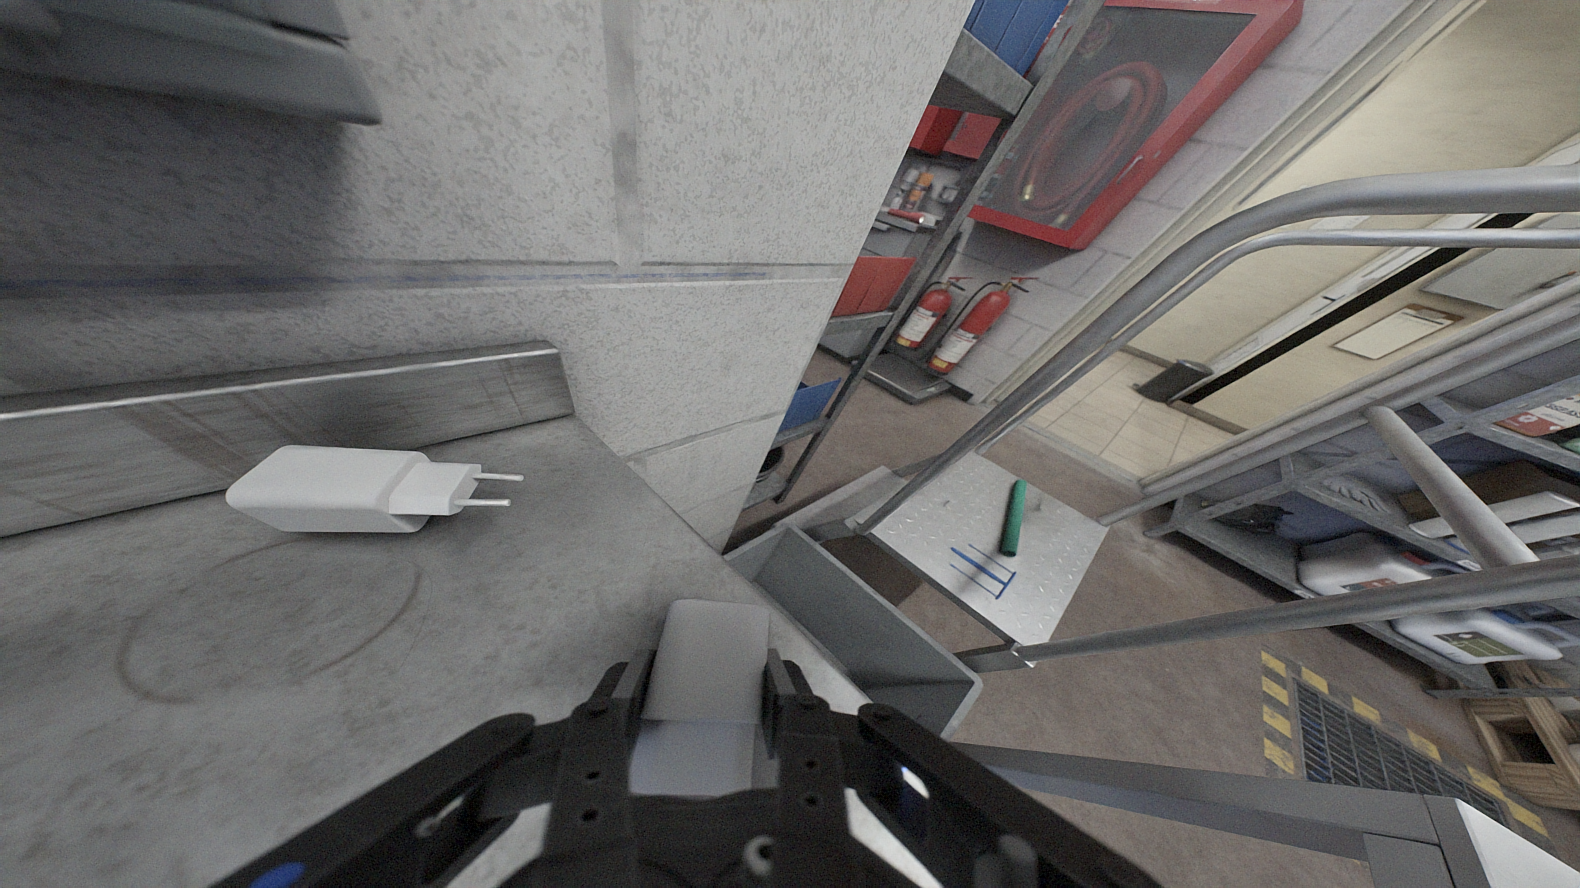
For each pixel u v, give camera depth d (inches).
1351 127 105.03
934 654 26.57
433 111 4.79
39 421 4.56
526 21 4.65
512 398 8.16
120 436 5.08
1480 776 43.16
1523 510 40.01
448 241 5.89
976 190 20.81
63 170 3.74
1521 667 51.68
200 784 3.99
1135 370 142.13
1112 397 113.93
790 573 35.18
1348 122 104.97
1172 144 48.76
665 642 4.86
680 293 9.22
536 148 5.63
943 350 81.67
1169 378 114.68
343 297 5.69
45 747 3.96
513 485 7.63
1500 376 44.47
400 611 5.56
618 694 4.02
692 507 21.34
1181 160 52.08
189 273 4.68
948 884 2.76
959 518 31.08
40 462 4.84
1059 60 16.67
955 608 45.34
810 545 30.80
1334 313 90.00
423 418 7.35
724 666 4.70
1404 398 20.59
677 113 6.30
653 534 7.45
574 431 9.17
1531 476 42.65
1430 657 49.12
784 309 12.06
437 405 7.31
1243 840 33.35
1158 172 53.92
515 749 3.16
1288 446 24.34
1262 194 119.72
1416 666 54.34
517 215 6.13
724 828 2.43
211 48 2.94
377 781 4.26
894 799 3.46
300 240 5.00
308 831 2.24
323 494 5.30
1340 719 47.28
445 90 4.71
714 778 4.05
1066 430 89.57
